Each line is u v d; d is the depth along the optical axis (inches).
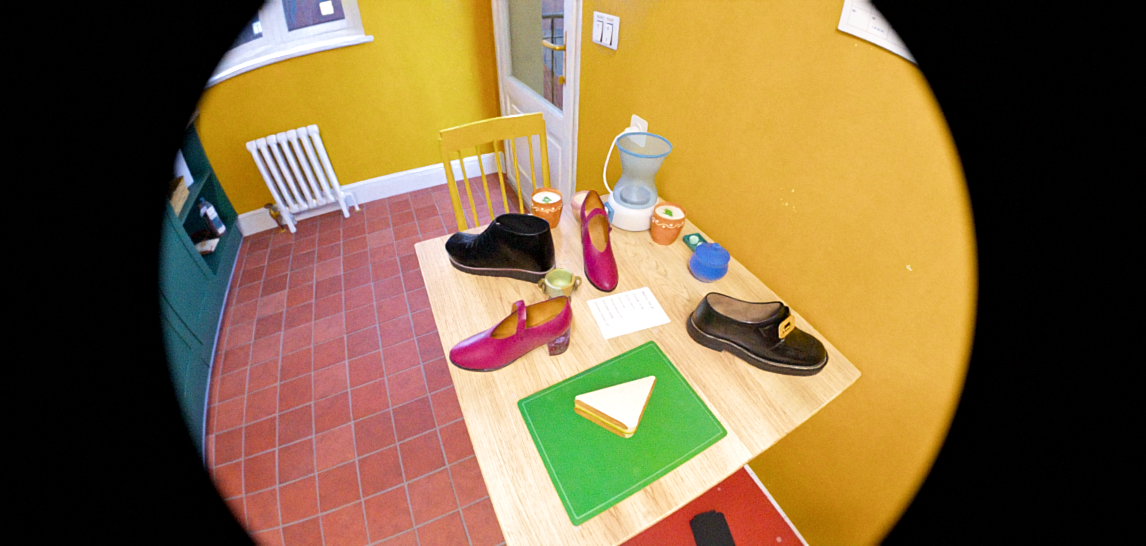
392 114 84.57
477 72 87.24
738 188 32.54
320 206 89.69
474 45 82.67
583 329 28.26
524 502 19.39
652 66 37.45
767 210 30.36
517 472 20.57
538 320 26.23
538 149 77.02
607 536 18.19
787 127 26.12
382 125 85.13
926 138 17.46
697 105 33.72
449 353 25.47
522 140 84.84
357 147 85.61
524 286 31.55
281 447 47.86
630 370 25.39
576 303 30.22
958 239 17.27
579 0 45.18
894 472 24.44
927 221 18.98
